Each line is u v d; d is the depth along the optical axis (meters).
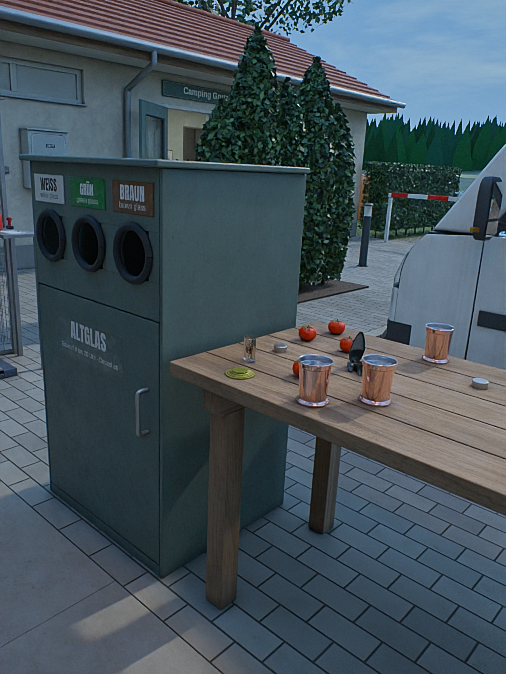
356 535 2.080
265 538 2.039
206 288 1.667
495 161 3.313
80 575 1.814
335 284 6.644
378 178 11.381
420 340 3.847
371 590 1.809
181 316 1.618
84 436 1.997
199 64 7.428
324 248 6.179
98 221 1.695
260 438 2.040
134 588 1.769
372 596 1.783
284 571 1.876
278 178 1.794
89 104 6.947
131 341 1.690
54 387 2.086
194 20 9.798
